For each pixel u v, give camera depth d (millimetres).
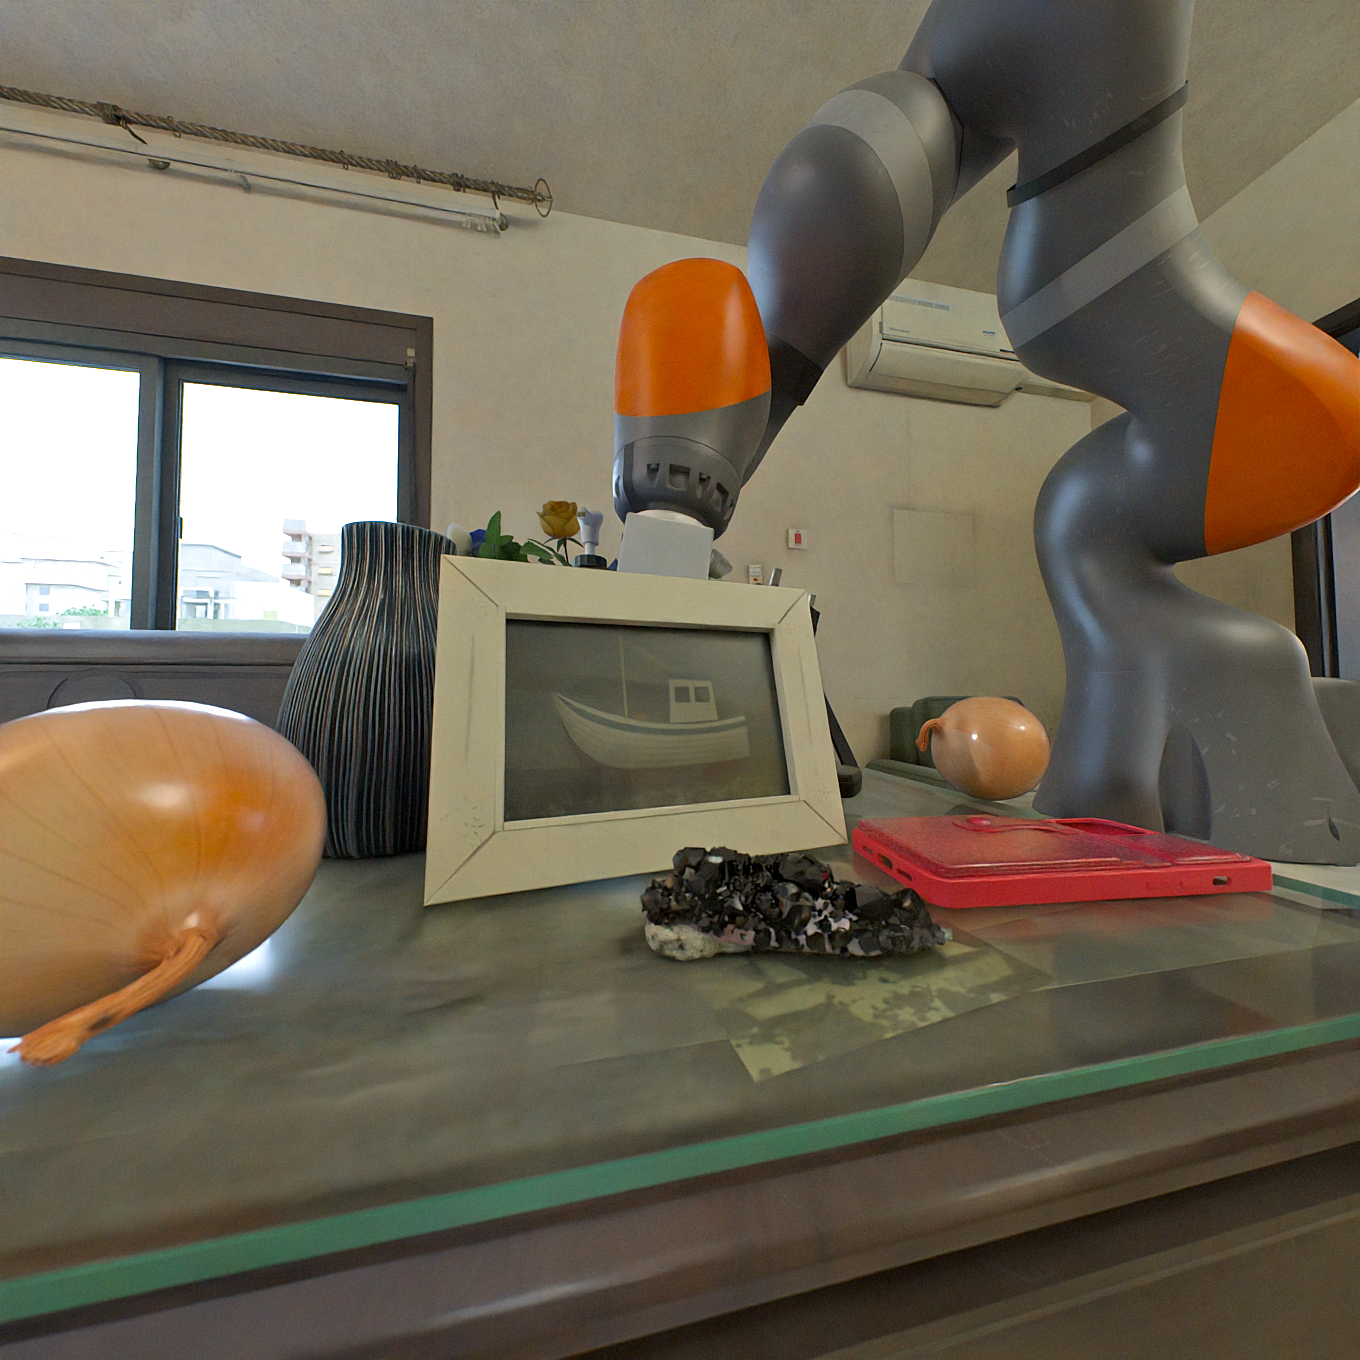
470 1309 71
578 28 1337
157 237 1571
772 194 355
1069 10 318
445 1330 69
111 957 94
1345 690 437
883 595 2060
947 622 2118
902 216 341
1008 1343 103
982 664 2147
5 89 1394
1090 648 482
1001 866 177
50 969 90
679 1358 82
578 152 1640
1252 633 405
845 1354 83
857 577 2038
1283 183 1668
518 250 1802
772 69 1427
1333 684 438
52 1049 82
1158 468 429
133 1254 73
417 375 1707
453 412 1735
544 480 1791
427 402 1710
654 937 137
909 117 321
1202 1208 106
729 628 254
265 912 117
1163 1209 106
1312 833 362
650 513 334
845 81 1455
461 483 1732
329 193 1679
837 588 2017
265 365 1619
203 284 1592
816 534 2007
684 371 323
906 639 2074
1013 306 442
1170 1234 101
